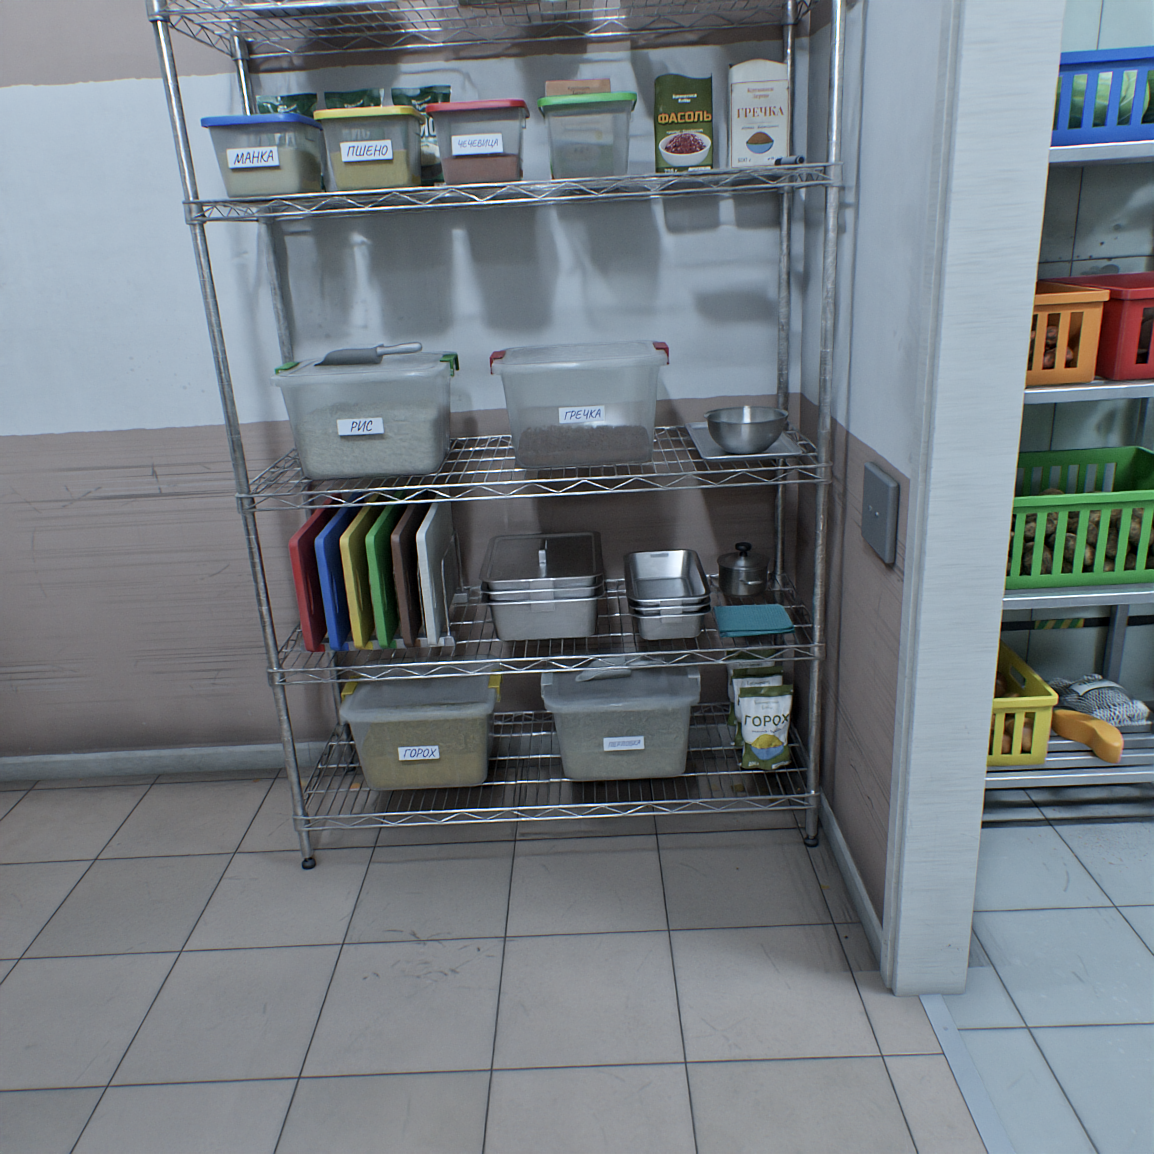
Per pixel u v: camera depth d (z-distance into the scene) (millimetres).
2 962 2013
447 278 2249
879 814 1833
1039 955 1867
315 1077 1691
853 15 1750
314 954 1979
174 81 1700
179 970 1959
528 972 1897
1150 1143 1493
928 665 1564
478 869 2208
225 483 2417
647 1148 1527
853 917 1992
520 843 2292
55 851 2371
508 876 2178
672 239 2217
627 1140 1542
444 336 2293
